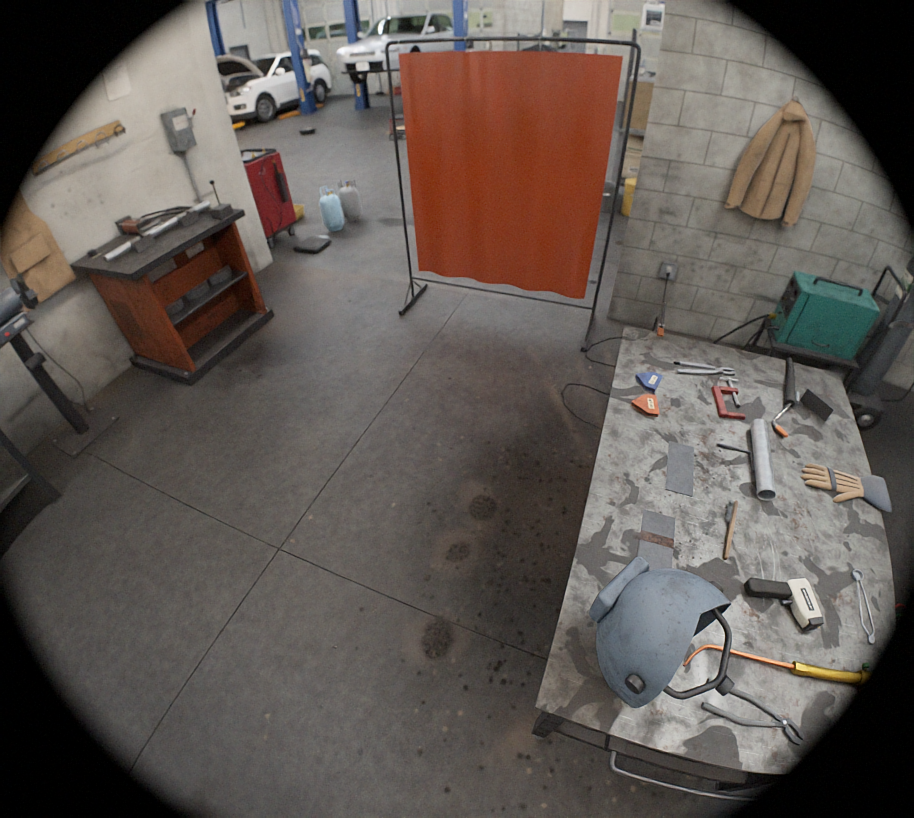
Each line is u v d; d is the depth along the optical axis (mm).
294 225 5082
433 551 2026
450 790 1355
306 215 5311
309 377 2985
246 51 13458
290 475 2376
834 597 951
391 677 1638
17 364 2366
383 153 7471
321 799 1330
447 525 2122
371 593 1889
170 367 3010
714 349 1681
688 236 2738
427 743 1467
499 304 3585
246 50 13431
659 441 1349
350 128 9482
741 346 3084
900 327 2059
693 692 686
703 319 3077
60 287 2493
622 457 1309
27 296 2091
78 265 2481
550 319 3398
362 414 2703
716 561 1053
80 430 2620
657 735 789
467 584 1906
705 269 2834
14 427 2422
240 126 11172
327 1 12480
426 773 1396
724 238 2650
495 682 1614
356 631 1771
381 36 9288
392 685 1616
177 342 2768
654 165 2534
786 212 2328
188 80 2900
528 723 1503
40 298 2379
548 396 2763
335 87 14547
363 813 1302
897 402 2605
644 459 1300
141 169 2823
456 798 1336
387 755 1439
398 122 9699
